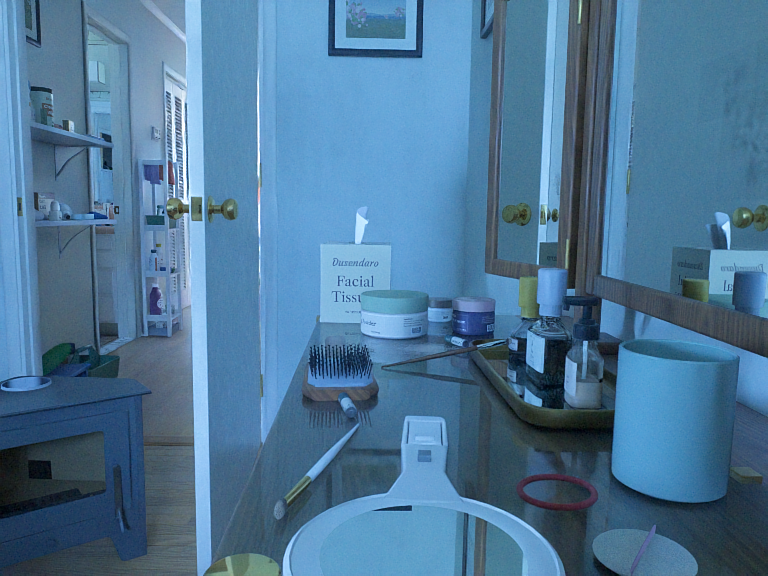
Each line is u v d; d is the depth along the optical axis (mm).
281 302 2327
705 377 366
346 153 2267
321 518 323
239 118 1843
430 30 2222
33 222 2373
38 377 1670
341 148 2264
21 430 1405
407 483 364
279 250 2304
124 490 1565
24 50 2293
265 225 2282
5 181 2235
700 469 373
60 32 3237
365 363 643
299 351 2352
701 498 376
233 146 1747
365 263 976
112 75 4158
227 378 1685
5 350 2322
